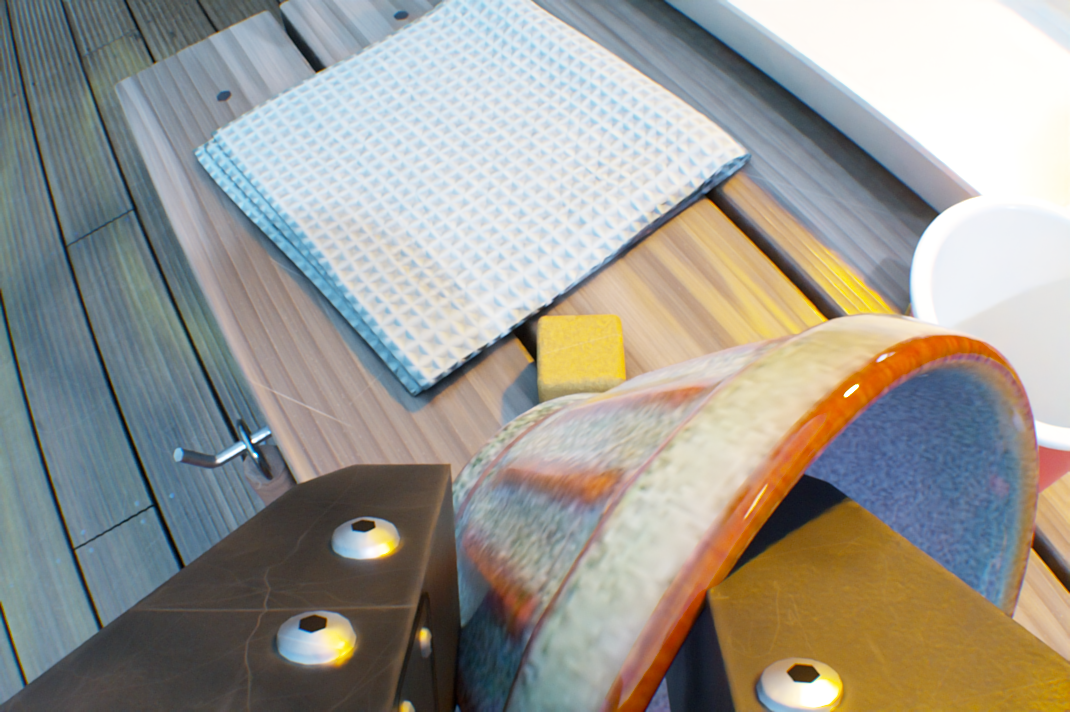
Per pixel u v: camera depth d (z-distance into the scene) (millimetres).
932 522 130
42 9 1958
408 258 341
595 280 340
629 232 344
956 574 130
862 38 414
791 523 81
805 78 371
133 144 1627
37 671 1060
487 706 85
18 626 1098
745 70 405
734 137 380
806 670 58
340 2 449
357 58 408
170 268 1445
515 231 347
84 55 1816
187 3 1888
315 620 64
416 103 391
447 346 318
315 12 445
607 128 375
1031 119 381
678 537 74
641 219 347
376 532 77
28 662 1067
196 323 1379
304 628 63
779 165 370
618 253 345
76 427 1280
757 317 328
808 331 91
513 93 392
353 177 367
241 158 375
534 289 333
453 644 92
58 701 55
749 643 64
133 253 1471
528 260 339
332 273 337
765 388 83
